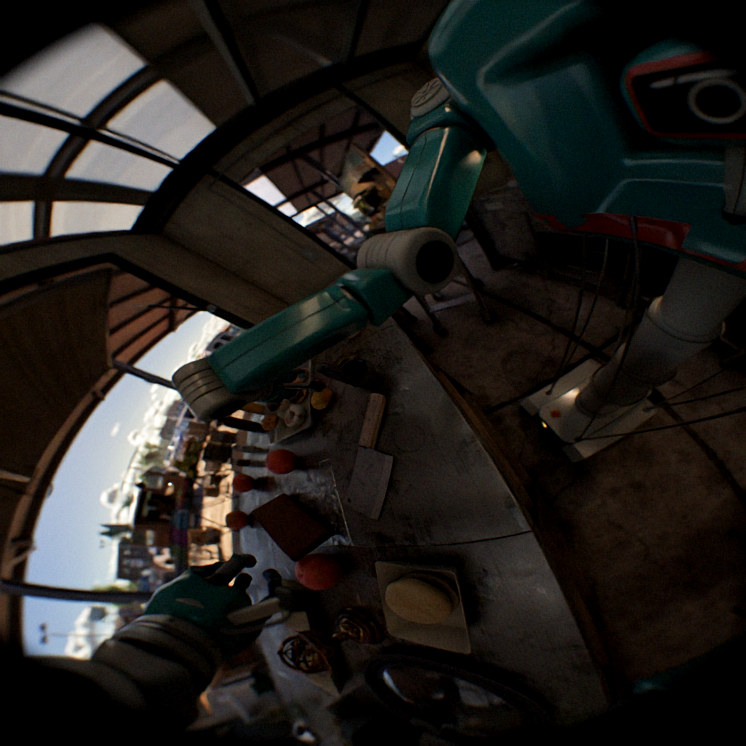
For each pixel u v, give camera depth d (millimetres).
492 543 121
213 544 1643
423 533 172
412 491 227
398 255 152
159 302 4774
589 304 860
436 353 1504
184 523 1191
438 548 146
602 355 709
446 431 260
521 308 1208
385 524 208
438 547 147
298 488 361
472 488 186
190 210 673
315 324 166
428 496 210
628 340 152
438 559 133
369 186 1921
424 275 173
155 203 494
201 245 904
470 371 1222
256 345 156
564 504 464
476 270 1770
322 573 141
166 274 636
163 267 636
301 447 446
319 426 452
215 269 1008
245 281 1218
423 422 293
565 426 548
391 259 161
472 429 239
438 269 179
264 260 1150
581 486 472
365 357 501
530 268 1249
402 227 168
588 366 660
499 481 173
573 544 301
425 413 301
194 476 1868
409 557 151
